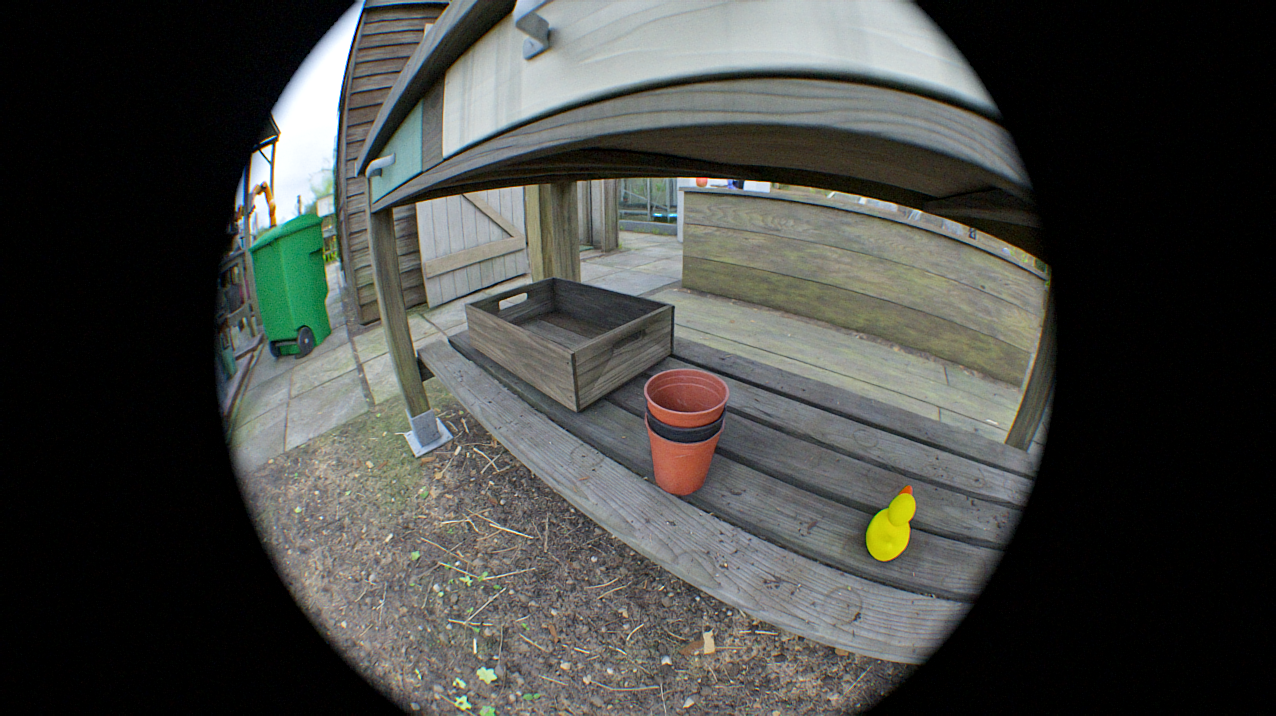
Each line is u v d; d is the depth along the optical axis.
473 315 0.807
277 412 0.882
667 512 0.428
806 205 1.626
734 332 1.635
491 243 2.340
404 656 0.321
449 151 0.245
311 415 0.927
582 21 0.123
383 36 1.168
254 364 1.251
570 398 0.614
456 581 0.523
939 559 0.254
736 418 0.610
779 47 0.081
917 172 0.203
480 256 2.278
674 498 0.450
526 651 0.412
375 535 0.565
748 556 0.352
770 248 1.844
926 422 0.523
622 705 0.328
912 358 1.328
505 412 0.630
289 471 0.633
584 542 0.657
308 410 0.952
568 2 0.123
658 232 4.776
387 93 1.425
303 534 0.464
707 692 0.340
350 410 1.003
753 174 0.668
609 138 0.147
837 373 1.262
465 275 2.220
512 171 0.416
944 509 0.325
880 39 0.056
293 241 1.222
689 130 0.123
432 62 0.199
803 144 0.230
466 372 0.766
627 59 0.118
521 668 0.377
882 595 0.249
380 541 0.555
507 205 2.410
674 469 0.431
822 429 0.559
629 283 2.407
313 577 0.372
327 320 1.682
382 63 1.282
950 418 0.882
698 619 0.485
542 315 1.031
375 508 0.641
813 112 0.085
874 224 1.404
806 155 0.293
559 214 1.132
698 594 0.535
